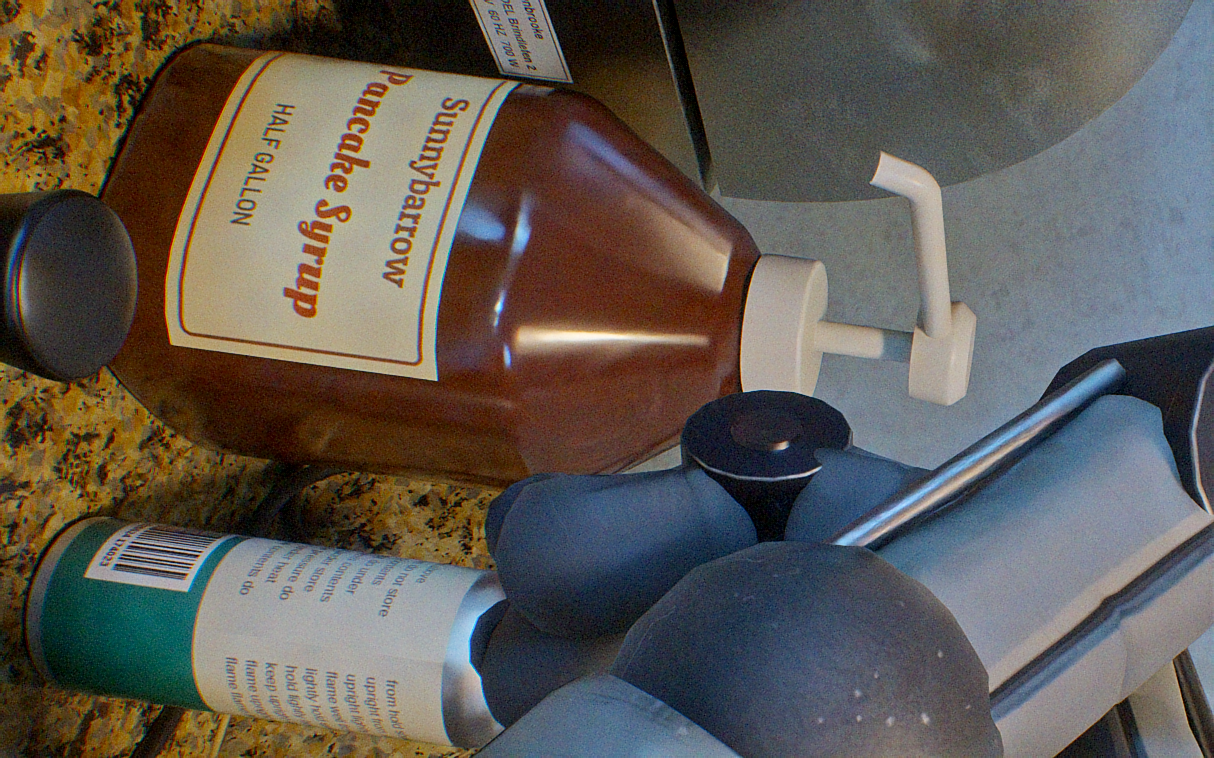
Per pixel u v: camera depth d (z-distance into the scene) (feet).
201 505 1.787
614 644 0.418
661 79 1.807
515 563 0.377
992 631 0.266
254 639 1.475
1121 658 0.277
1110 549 0.283
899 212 2.336
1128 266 2.306
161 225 1.499
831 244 2.312
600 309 1.530
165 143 1.532
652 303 1.559
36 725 1.538
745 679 0.236
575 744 0.229
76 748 1.610
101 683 1.513
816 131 1.893
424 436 1.590
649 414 1.628
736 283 1.622
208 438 1.687
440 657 1.469
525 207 1.512
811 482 0.394
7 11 1.359
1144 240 2.325
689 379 1.605
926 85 1.778
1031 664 0.264
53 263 0.978
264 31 1.783
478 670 0.433
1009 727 0.261
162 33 1.589
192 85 1.566
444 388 1.511
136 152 1.527
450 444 1.599
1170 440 0.294
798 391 1.653
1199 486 0.289
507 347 1.489
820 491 0.392
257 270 1.488
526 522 0.378
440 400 1.525
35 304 0.972
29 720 1.525
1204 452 0.290
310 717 1.511
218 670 1.483
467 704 1.478
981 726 0.252
